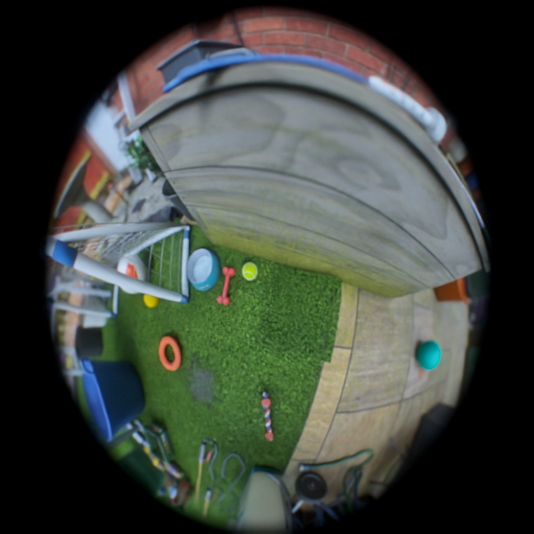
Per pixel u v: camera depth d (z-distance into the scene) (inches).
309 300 18.73
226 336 19.74
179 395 15.72
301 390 17.10
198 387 16.96
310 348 16.71
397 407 12.54
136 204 27.53
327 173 6.62
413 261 8.72
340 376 16.93
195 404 15.83
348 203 7.88
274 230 14.47
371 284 17.80
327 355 15.44
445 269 5.94
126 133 16.97
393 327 18.55
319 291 19.07
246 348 19.36
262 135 5.65
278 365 18.55
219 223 16.32
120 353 16.60
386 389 14.74
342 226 10.18
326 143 5.00
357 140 4.06
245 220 14.26
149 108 2.86
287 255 19.16
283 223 12.89
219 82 2.74
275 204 10.78
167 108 3.38
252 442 13.83
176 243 24.66
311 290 19.18
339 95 2.49
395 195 5.21
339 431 13.37
